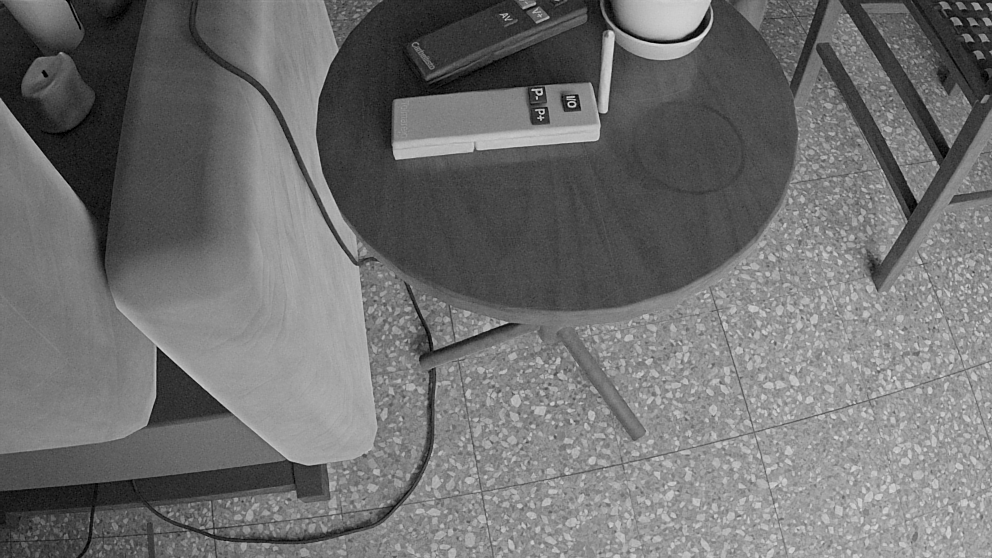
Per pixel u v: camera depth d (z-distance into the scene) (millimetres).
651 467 1023
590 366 1020
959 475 972
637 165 588
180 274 500
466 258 556
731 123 605
